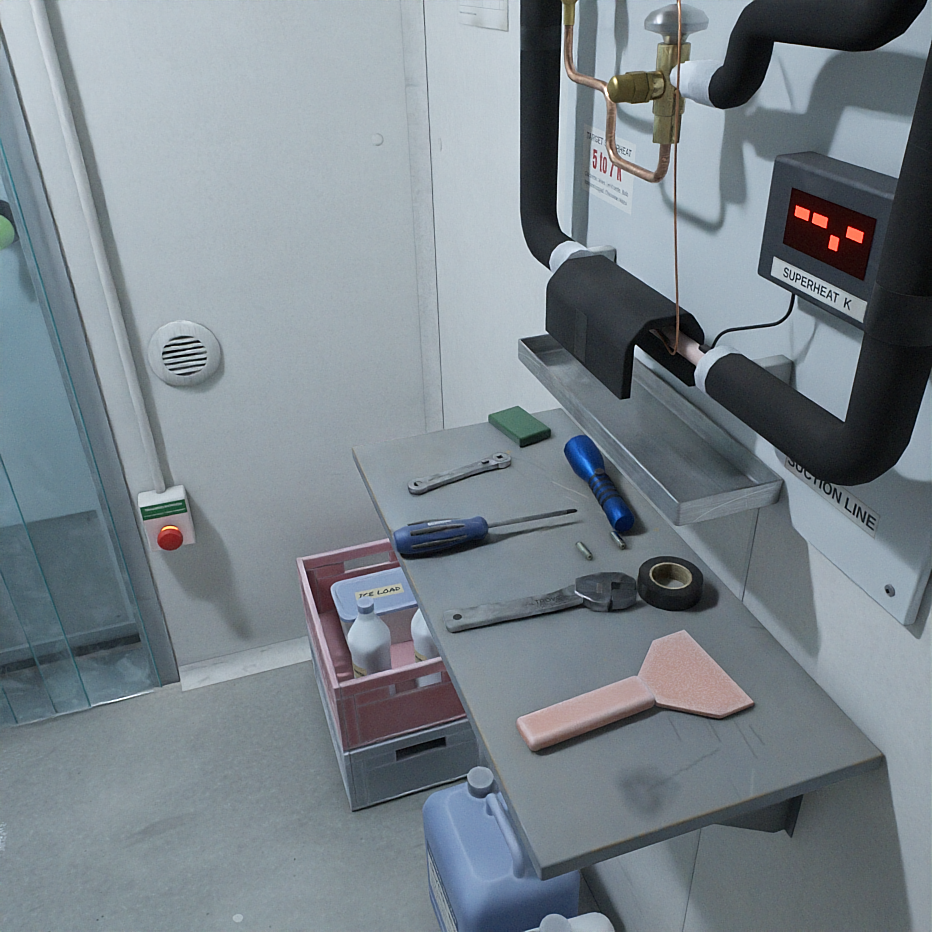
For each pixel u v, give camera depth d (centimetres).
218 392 172.0
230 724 192.3
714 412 82.8
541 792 68.3
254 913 155.2
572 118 99.3
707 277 79.6
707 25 67.2
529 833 65.3
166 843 167.6
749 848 95.2
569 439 114.5
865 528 65.8
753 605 85.1
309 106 151.4
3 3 130.8
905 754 68.3
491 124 127.2
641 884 128.6
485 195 135.5
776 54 65.2
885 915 74.6
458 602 87.7
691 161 78.5
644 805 67.1
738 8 68.3
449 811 138.1
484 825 135.8
